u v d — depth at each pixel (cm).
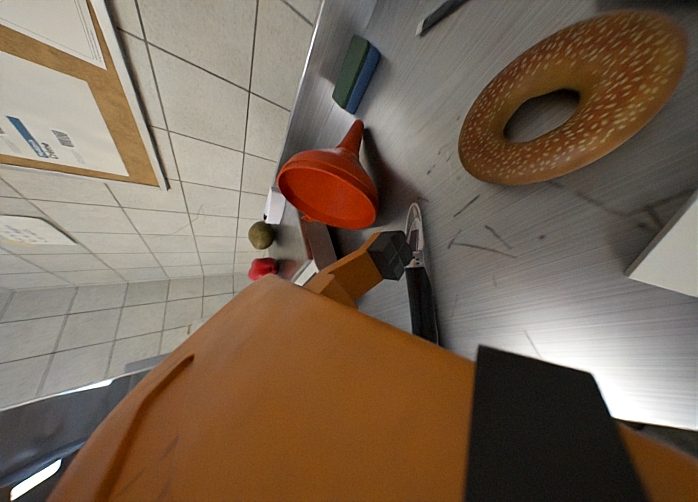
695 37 9.3
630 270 9.7
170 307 89.4
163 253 74.1
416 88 22.8
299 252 34.6
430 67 21.3
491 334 16.4
